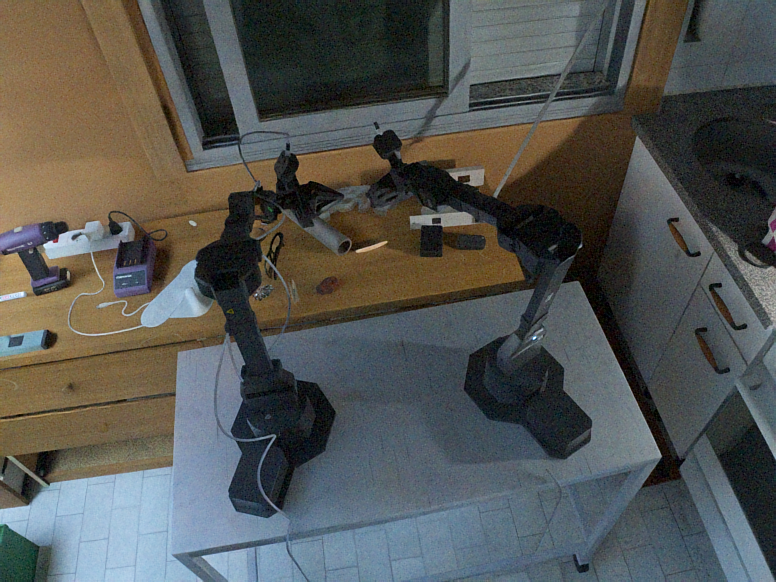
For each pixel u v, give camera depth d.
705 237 1.494
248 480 1.118
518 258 2.131
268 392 1.137
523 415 1.220
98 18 1.276
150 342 1.465
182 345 1.497
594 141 1.775
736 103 1.707
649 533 1.809
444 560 1.804
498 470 1.159
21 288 1.582
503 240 0.949
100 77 1.395
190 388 1.317
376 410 1.258
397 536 1.859
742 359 1.408
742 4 1.484
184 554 1.098
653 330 1.861
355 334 1.384
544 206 0.980
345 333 1.387
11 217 1.660
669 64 1.586
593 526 1.837
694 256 1.527
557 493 1.913
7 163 1.526
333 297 1.496
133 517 1.939
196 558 1.155
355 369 1.325
